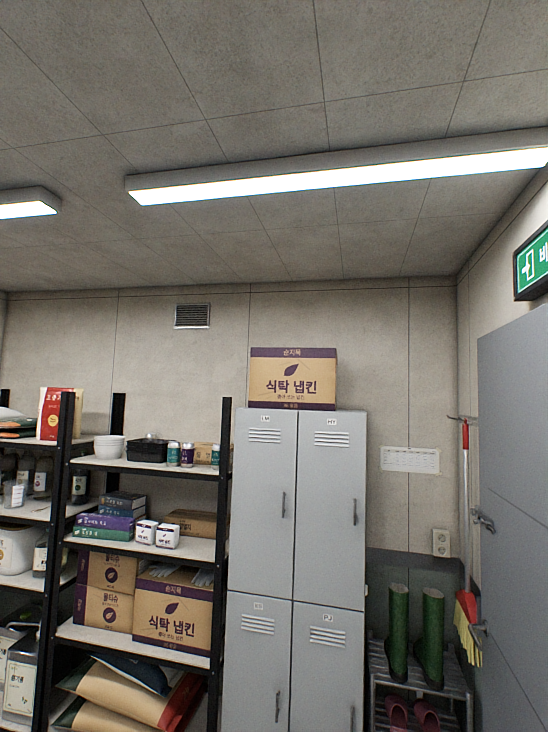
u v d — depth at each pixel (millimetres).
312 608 1552
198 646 1678
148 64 759
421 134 930
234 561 1646
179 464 1813
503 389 1174
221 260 1843
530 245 1003
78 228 1536
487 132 915
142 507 2064
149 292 2341
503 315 1298
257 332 2152
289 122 905
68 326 2455
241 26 674
